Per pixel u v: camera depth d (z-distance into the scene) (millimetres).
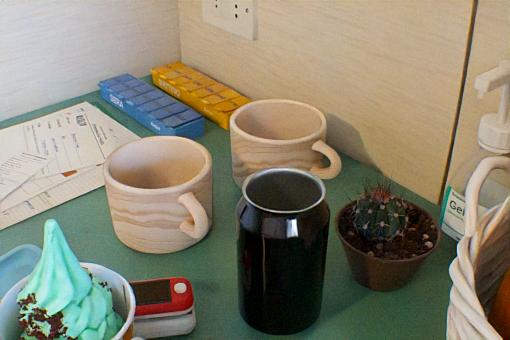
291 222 374
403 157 604
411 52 547
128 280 487
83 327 316
